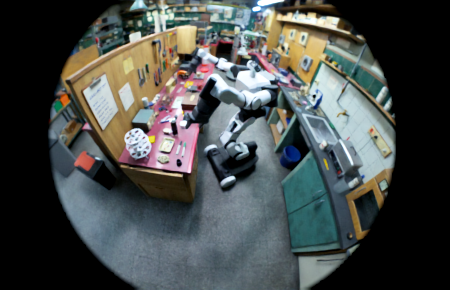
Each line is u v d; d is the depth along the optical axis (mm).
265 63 2925
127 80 887
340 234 648
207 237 1303
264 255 1190
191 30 1686
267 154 2196
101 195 1362
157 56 1236
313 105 1567
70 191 1228
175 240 1227
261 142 2360
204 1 4153
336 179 975
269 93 846
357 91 1103
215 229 1376
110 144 791
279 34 3164
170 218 1390
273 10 2654
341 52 1253
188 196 1363
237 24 4847
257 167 2011
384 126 763
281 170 2012
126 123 978
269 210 1580
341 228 673
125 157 922
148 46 1055
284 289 876
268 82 981
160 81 1512
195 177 1559
